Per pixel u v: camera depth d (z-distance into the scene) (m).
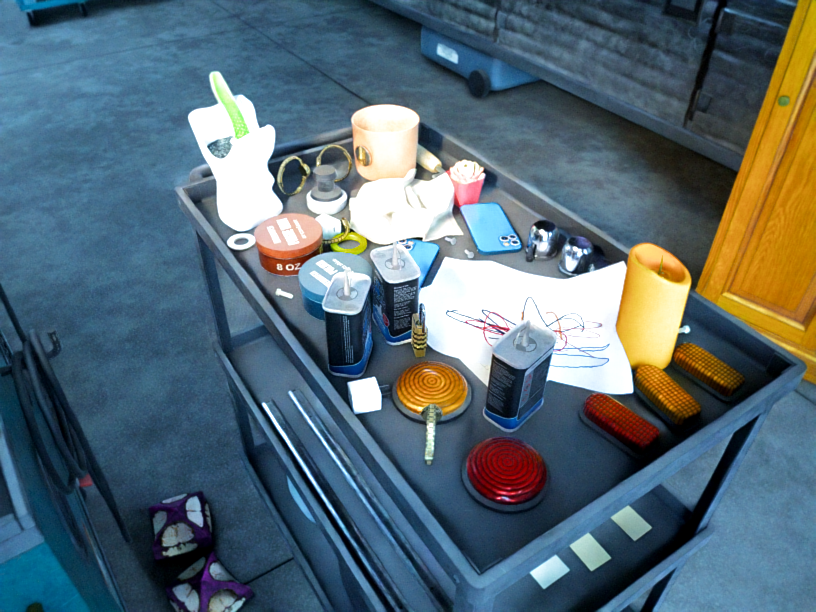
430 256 1.006
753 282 1.979
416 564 1.005
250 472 1.524
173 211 2.716
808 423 1.852
